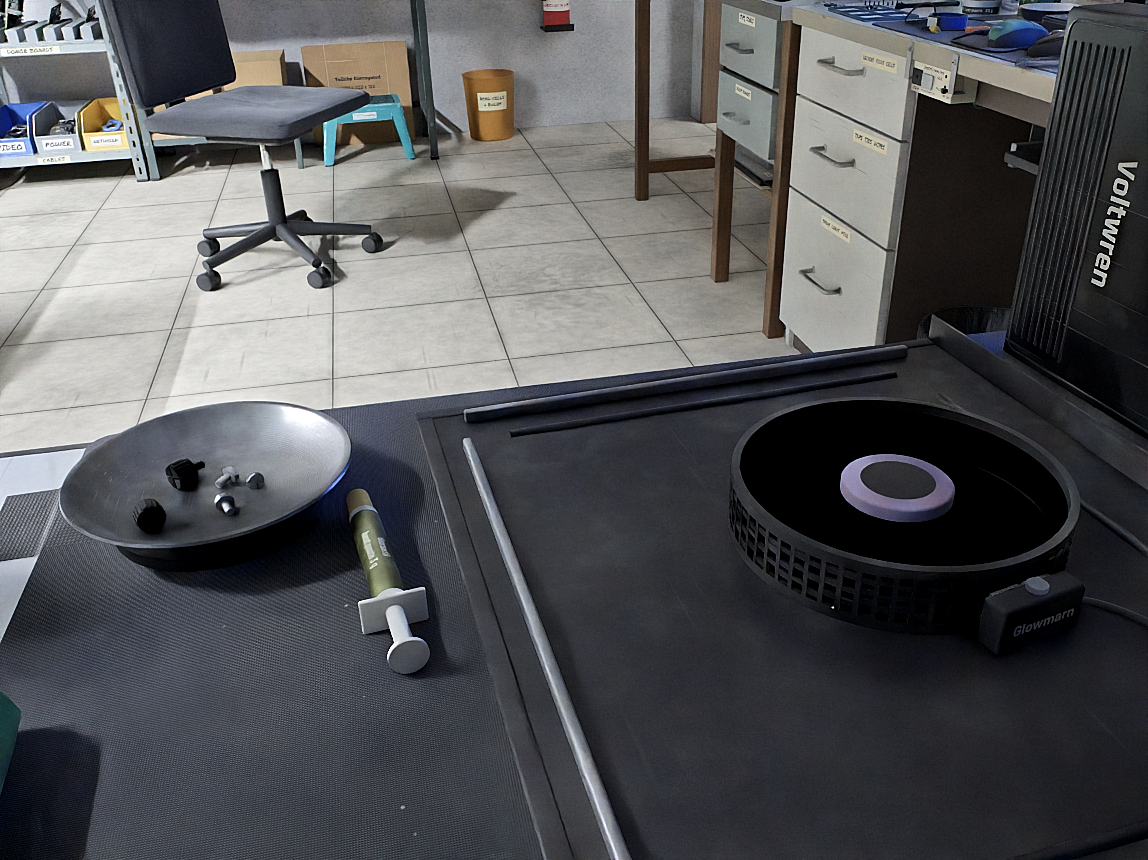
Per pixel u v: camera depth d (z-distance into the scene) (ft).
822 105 6.492
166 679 1.036
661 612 1.102
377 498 1.328
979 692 0.983
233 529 1.227
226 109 8.608
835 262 6.525
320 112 8.696
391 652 1.011
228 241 10.367
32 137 12.283
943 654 1.032
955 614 1.045
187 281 9.352
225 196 11.865
